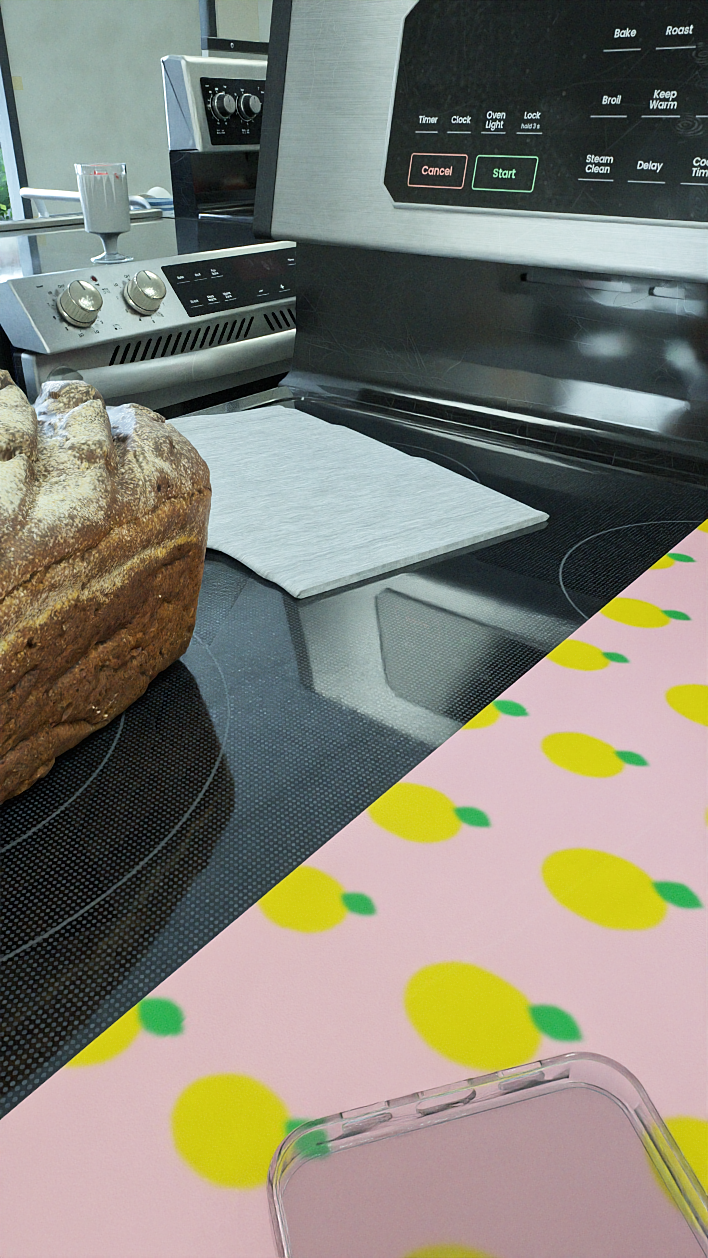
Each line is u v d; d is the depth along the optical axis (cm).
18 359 105.2
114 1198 16.6
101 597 25.7
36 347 100.9
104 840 24.8
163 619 29.5
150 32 414.6
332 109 55.2
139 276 107.5
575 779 27.1
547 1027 19.7
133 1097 18.3
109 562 25.3
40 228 162.8
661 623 35.5
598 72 45.2
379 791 26.7
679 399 50.9
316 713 30.2
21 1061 19.0
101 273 108.1
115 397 113.7
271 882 23.5
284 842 24.8
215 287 119.0
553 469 51.2
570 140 46.7
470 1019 19.9
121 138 419.7
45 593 23.1
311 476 49.1
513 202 49.2
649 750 28.3
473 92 49.4
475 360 58.2
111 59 403.9
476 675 32.2
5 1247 15.8
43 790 26.7
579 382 54.3
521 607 36.7
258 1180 16.8
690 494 47.8
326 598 37.4
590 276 51.3
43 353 100.9
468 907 22.7
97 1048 19.2
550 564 40.3
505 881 23.4
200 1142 17.5
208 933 22.0
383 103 53.0
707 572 39.5
